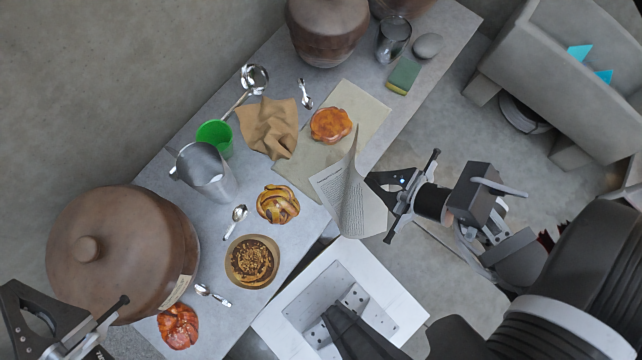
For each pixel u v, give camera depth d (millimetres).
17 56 426
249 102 866
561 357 144
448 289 1300
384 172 552
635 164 1263
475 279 1310
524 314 179
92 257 455
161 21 626
